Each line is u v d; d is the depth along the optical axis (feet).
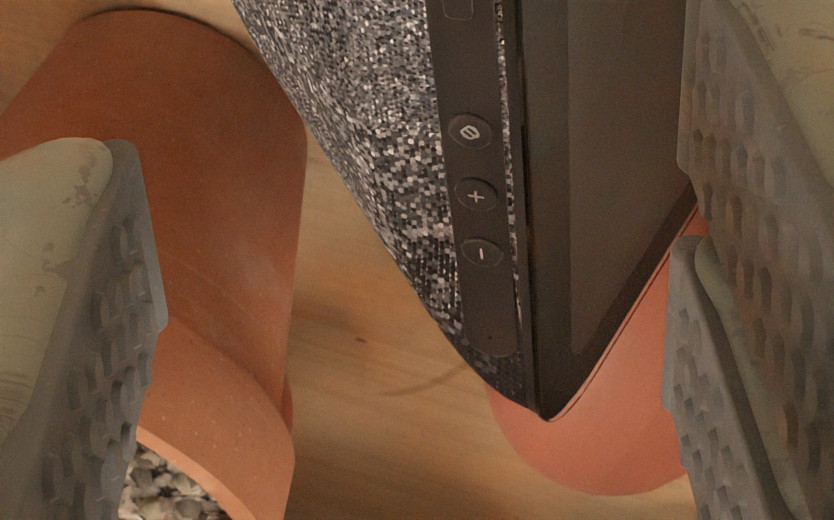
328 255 1.163
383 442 1.419
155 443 0.770
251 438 0.828
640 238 0.753
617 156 0.658
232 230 0.886
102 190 0.369
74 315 0.328
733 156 0.326
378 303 1.204
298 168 0.992
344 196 1.089
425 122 0.557
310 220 1.127
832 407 0.261
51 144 0.384
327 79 0.579
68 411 0.317
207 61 0.940
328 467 1.501
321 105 0.610
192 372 0.798
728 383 0.363
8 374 0.308
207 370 0.806
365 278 1.177
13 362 0.311
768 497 0.331
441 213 0.603
